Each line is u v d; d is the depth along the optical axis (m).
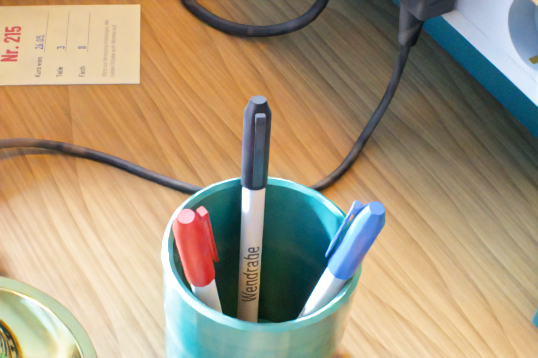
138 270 0.532
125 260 0.536
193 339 0.415
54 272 0.528
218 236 0.460
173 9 0.671
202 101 0.617
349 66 0.646
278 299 0.496
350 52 0.655
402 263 0.546
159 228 0.551
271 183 0.442
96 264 0.533
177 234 0.371
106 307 0.516
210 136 0.598
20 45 0.639
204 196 0.435
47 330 0.476
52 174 0.571
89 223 0.550
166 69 0.633
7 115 0.599
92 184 0.568
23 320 0.480
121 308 0.516
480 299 0.534
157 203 0.563
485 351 0.513
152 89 0.621
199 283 0.395
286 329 0.394
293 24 0.636
